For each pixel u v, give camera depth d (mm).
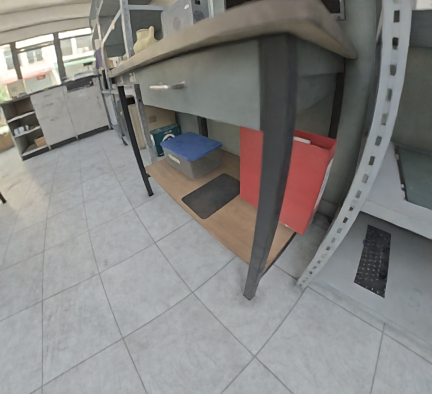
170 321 386
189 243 693
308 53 191
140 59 334
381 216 212
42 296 387
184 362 268
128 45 795
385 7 125
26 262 507
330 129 535
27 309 325
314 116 638
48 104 1824
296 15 96
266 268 391
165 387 207
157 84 385
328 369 193
